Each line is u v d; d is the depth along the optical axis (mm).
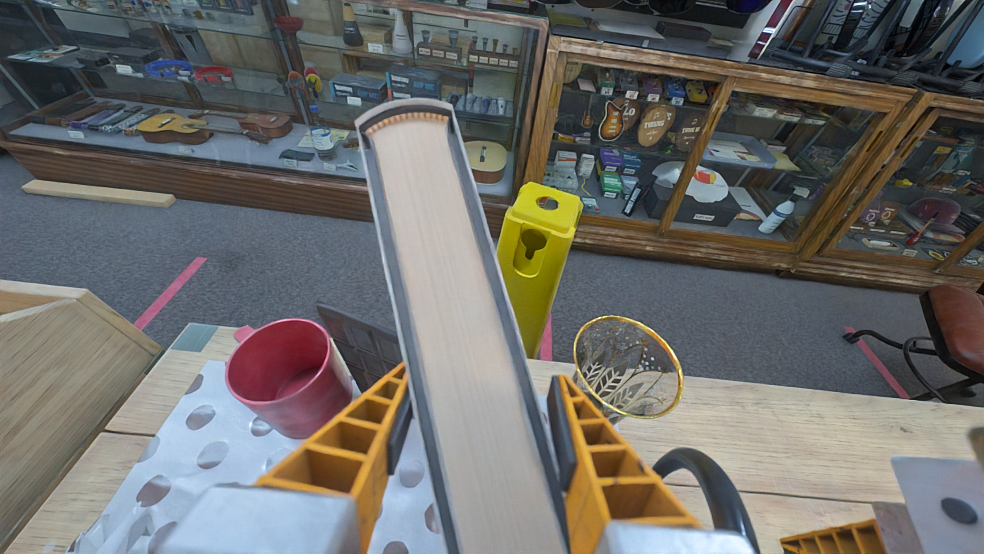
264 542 51
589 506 71
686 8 1236
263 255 1553
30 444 327
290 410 275
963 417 428
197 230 1612
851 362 1508
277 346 325
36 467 334
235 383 277
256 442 323
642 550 56
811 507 339
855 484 358
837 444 386
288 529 53
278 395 351
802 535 141
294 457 69
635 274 1738
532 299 583
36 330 322
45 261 1404
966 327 1093
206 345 383
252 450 319
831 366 1481
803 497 351
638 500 76
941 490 93
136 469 299
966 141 1641
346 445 83
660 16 1494
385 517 296
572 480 84
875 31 1463
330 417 324
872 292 1847
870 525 118
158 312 1304
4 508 314
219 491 57
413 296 105
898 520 108
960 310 1142
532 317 615
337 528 54
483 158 1700
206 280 1427
